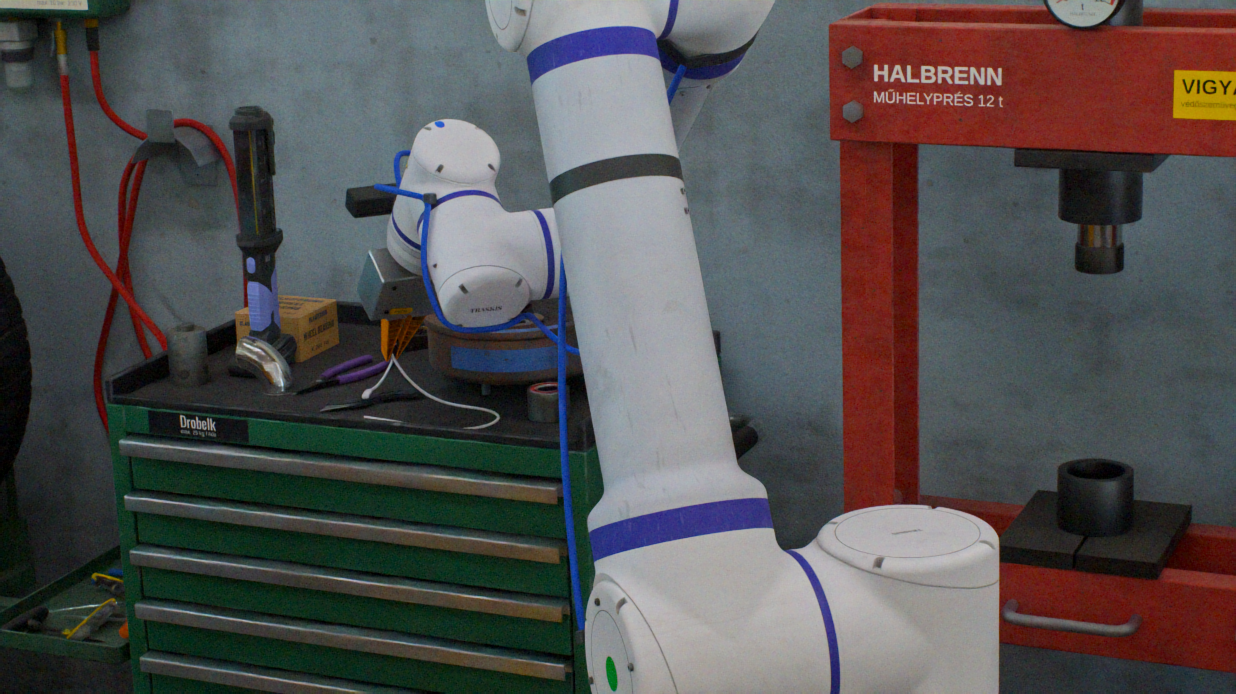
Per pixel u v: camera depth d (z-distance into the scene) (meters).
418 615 2.949
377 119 3.334
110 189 3.554
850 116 2.632
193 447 3.004
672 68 2.241
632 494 1.996
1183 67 2.478
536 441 2.814
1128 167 2.529
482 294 2.590
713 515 1.980
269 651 3.060
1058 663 3.121
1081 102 2.532
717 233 3.164
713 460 2.016
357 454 2.924
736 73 3.095
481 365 2.942
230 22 3.392
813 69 3.050
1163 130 2.504
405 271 2.791
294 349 3.203
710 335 2.062
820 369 3.153
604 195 2.046
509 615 2.868
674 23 2.132
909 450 2.865
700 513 1.977
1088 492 2.691
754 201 3.130
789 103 3.075
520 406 2.967
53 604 3.417
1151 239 2.926
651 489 1.990
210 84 3.433
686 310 2.040
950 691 2.027
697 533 1.974
